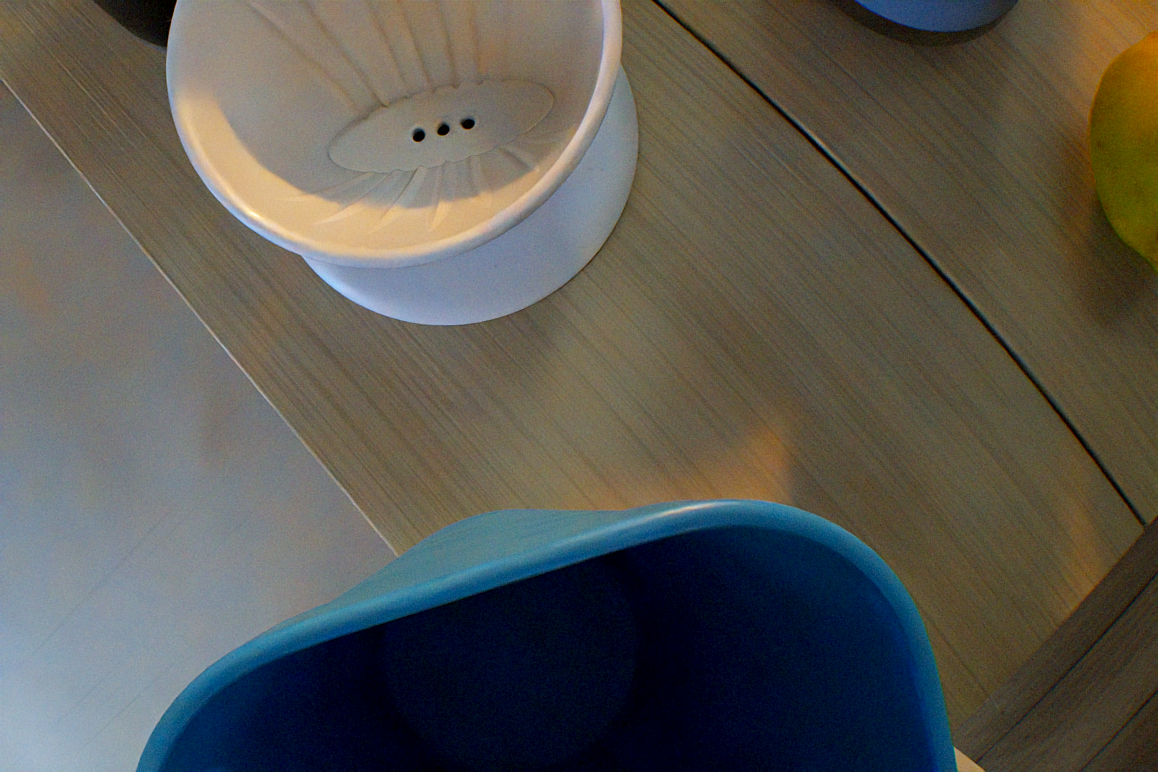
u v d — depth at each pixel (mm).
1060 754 771
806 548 63
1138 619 753
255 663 67
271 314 310
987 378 229
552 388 276
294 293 308
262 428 388
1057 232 222
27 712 416
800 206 253
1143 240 192
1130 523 207
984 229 232
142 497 405
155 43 327
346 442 297
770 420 252
